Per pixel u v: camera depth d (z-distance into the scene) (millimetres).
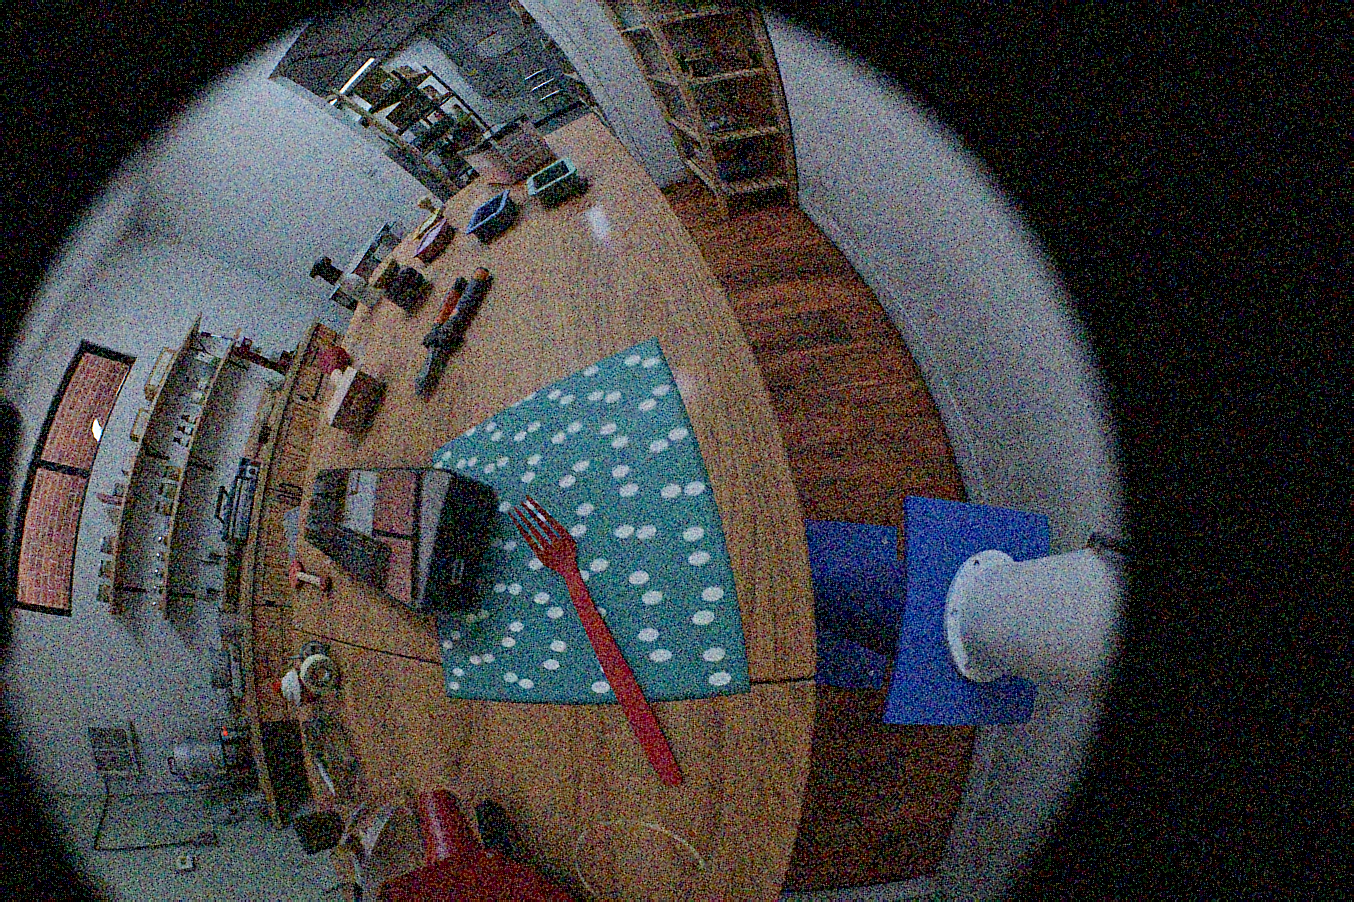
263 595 1171
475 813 230
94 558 608
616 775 175
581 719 194
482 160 335
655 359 199
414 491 236
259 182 663
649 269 209
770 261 891
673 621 174
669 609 176
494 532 254
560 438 232
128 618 770
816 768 667
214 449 1308
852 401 740
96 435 811
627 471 201
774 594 147
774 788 125
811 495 814
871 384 696
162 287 708
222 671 1008
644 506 193
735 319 170
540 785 202
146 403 850
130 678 707
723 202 899
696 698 160
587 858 172
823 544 770
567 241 267
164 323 821
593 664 196
